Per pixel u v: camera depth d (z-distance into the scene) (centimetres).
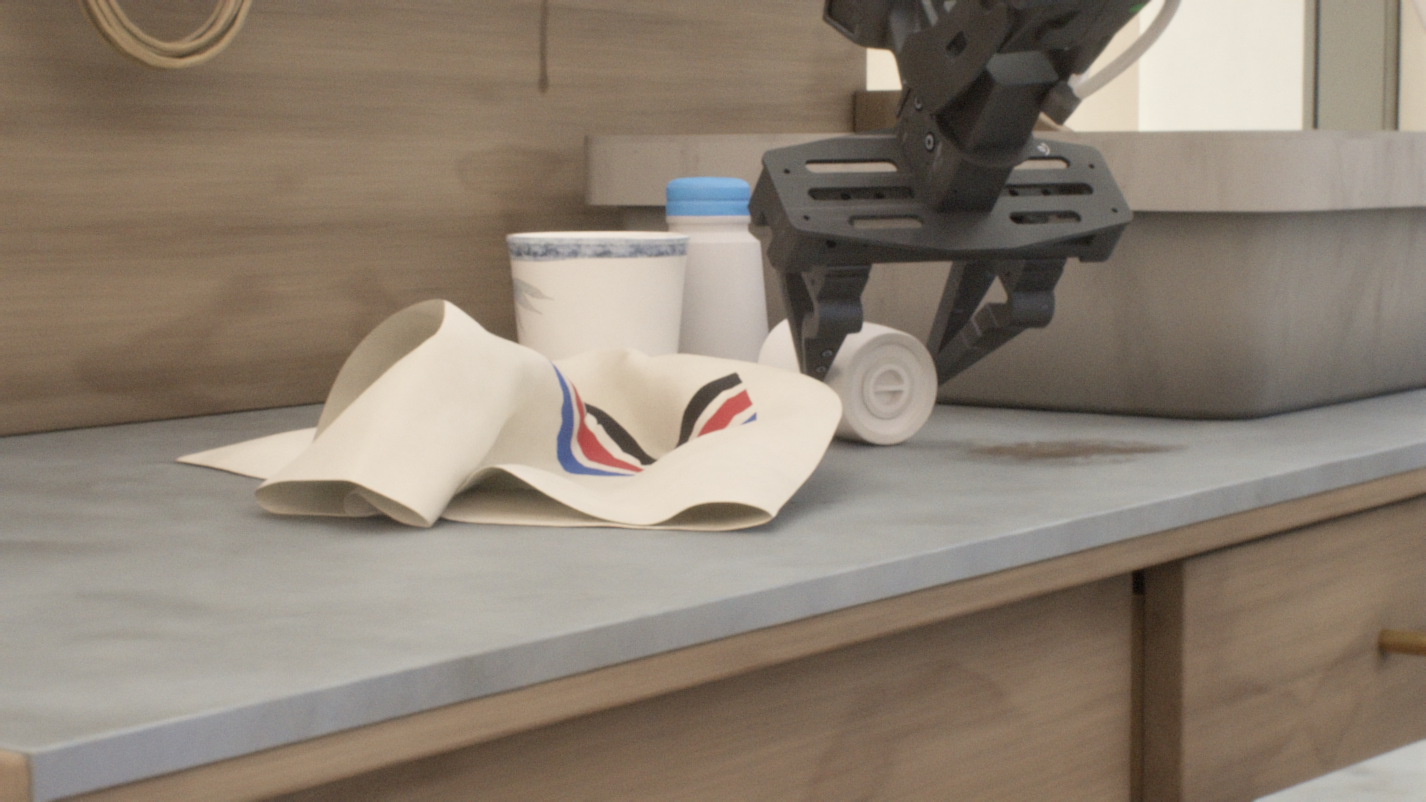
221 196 125.9
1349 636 110.0
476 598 73.4
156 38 122.3
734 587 75.1
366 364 96.8
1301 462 105.1
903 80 105.4
